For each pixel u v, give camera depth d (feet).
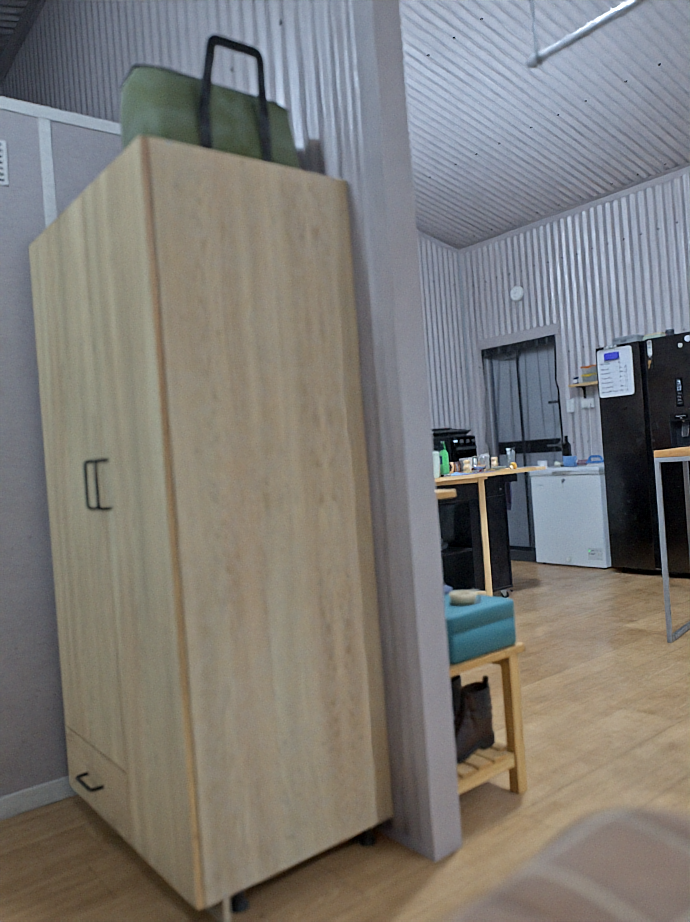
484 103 17.002
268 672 5.870
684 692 9.815
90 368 6.503
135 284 5.608
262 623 5.855
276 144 6.446
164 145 5.506
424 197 21.659
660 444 17.412
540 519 20.798
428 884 5.915
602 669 11.040
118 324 5.926
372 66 6.239
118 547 6.230
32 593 7.890
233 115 6.226
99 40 11.123
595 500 19.362
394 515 6.432
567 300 21.688
